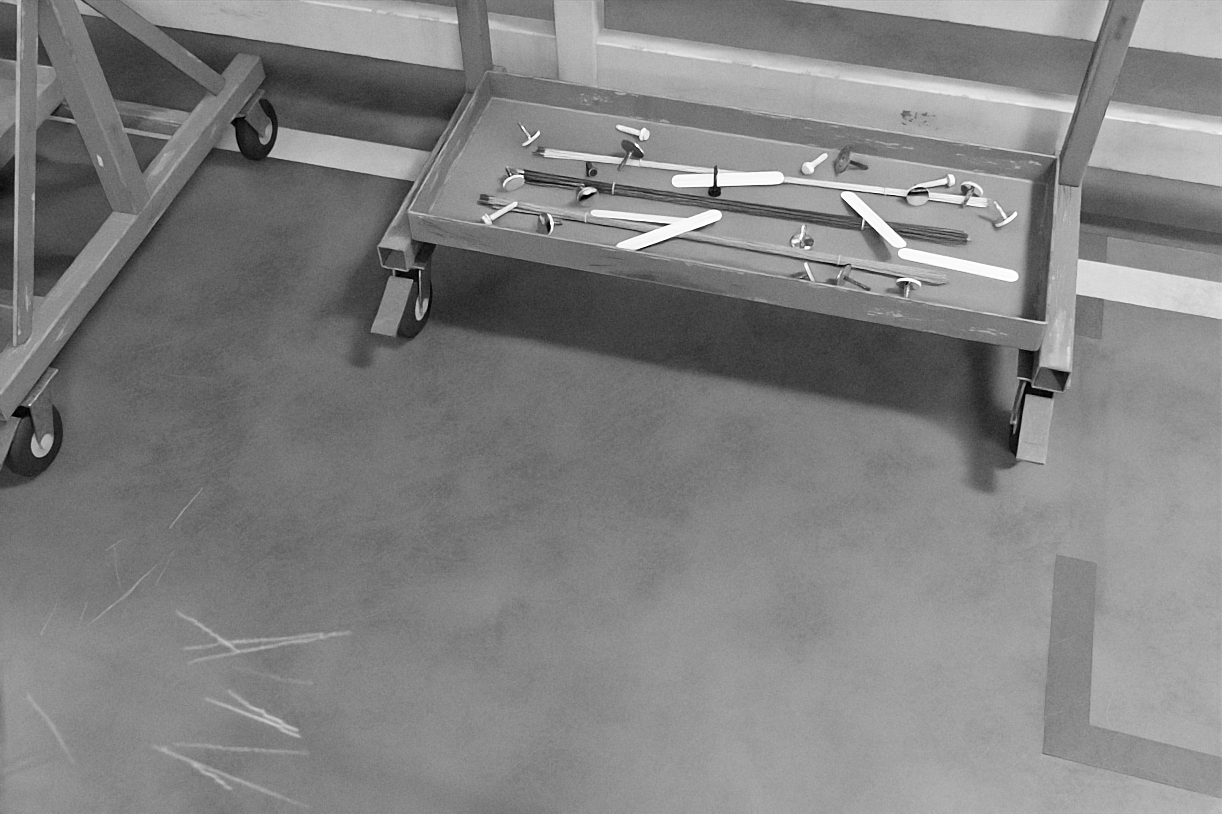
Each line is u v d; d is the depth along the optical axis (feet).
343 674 4.706
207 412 5.552
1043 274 5.150
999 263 5.256
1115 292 5.919
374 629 4.828
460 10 5.759
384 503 5.213
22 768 4.487
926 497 5.178
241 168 6.643
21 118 4.806
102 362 5.759
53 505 5.239
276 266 6.150
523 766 4.457
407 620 4.851
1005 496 5.173
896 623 4.799
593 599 4.895
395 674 4.702
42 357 5.122
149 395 5.623
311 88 7.090
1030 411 5.025
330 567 5.014
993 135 5.920
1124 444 5.335
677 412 5.499
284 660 4.748
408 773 4.448
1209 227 6.201
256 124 6.445
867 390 5.559
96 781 4.450
